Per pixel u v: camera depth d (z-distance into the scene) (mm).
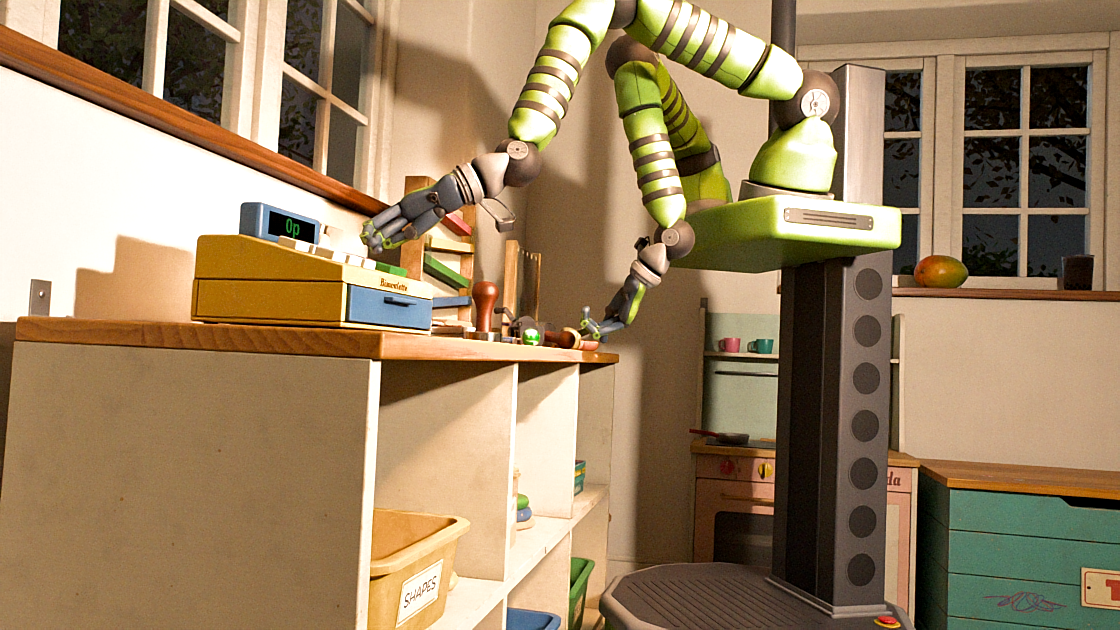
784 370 1767
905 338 2432
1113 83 2585
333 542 688
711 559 2209
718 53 1360
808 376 1674
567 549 1612
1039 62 2655
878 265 1600
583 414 2110
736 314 2522
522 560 1270
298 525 696
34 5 1050
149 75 1306
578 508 1732
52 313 842
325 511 691
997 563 1916
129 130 941
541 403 1643
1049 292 2330
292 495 699
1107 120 2588
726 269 1874
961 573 1941
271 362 712
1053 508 1897
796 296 1737
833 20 2604
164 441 731
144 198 968
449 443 1176
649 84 1496
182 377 731
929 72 2729
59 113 844
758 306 2536
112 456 742
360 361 693
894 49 2742
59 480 754
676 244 1465
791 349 1741
